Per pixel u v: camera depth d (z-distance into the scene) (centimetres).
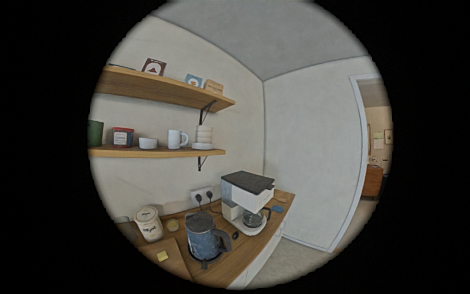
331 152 62.6
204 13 28.7
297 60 71.4
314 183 70.6
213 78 64.1
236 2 23.0
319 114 72.7
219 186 66.7
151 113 34.8
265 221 40.3
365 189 73.8
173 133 33.2
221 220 44.5
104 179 13.2
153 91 27.0
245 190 36.3
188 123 51.6
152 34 23.0
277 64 85.1
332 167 60.0
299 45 51.8
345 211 38.8
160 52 31.5
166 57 35.4
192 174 51.9
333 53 43.6
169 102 40.8
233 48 67.2
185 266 10.9
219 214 50.2
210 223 24.1
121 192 18.7
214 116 65.9
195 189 51.0
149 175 32.5
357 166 41.3
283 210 52.1
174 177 43.2
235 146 81.1
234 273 12.2
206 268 12.0
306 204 71.3
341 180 50.9
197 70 53.4
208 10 26.9
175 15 23.7
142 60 24.9
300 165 84.7
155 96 31.4
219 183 66.9
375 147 83.1
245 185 39.0
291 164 92.2
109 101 16.3
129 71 12.9
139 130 30.2
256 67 95.3
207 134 43.9
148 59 21.5
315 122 76.0
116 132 15.7
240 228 36.1
